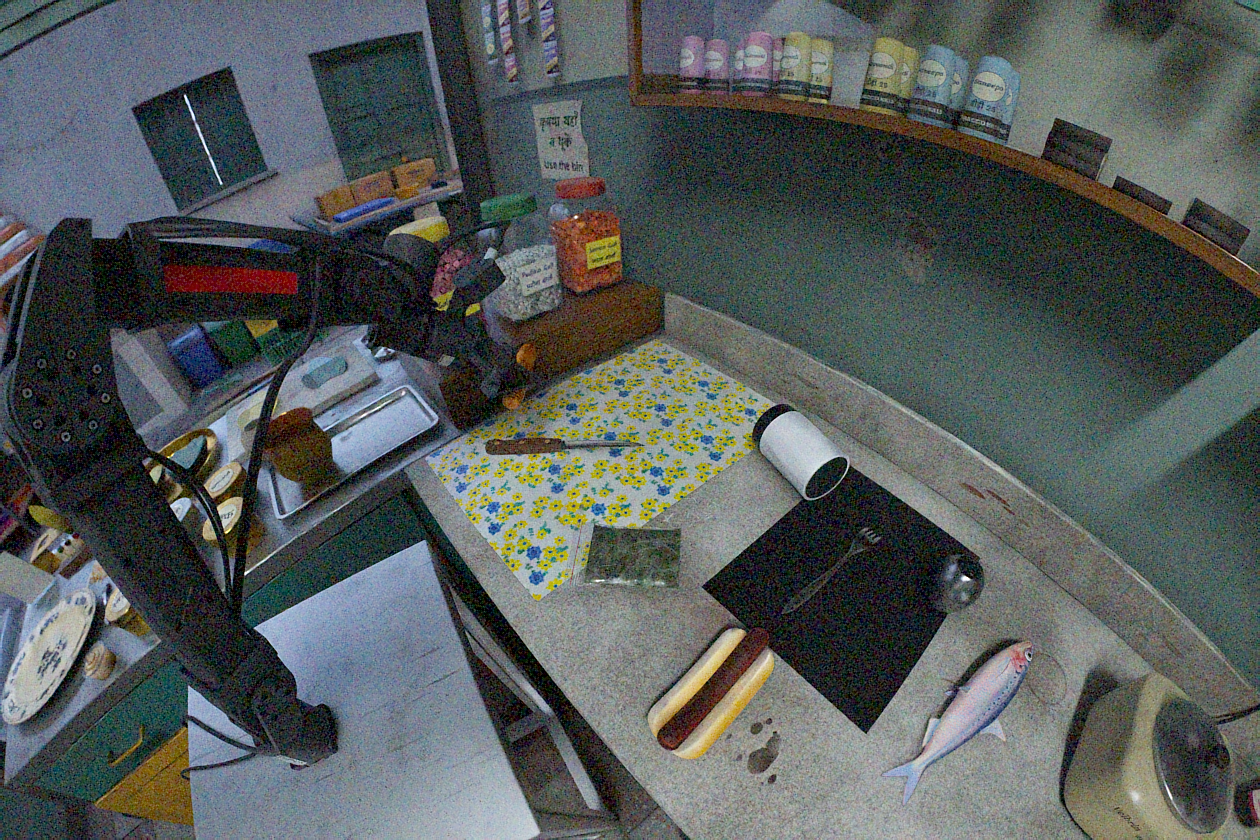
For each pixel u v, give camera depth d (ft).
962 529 1.737
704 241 2.149
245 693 0.839
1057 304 1.091
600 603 1.582
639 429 2.140
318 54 5.938
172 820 1.956
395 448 2.078
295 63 5.708
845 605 1.539
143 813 1.733
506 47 1.864
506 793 1.110
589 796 3.182
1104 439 1.189
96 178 4.159
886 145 1.190
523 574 1.659
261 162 6.982
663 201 2.155
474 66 2.328
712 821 1.145
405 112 8.565
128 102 3.643
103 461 0.471
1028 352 1.276
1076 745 1.146
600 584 1.557
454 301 1.342
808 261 1.787
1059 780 1.087
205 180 6.323
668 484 1.910
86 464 0.449
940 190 1.166
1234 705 0.939
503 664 2.456
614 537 1.644
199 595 0.721
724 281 2.234
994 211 1.072
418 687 1.293
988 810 1.076
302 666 1.324
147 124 4.388
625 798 3.555
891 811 1.118
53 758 1.123
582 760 3.759
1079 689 1.265
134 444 0.526
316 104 6.797
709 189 1.898
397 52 7.176
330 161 8.093
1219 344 0.695
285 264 0.753
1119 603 1.314
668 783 1.215
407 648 1.373
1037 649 1.381
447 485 1.958
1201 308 0.695
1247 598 0.875
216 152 5.985
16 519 5.163
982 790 1.116
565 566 1.676
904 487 1.888
